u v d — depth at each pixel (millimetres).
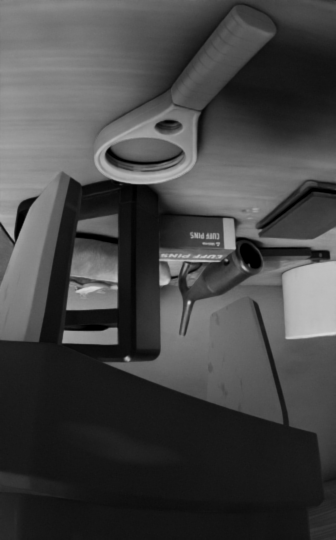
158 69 163
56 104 183
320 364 733
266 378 128
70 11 123
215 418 77
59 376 56
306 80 167
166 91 176
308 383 719
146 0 121
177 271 591
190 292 484
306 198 286
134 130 191
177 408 71
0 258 489
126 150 236
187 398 74
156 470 59
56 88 170
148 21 132
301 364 726
